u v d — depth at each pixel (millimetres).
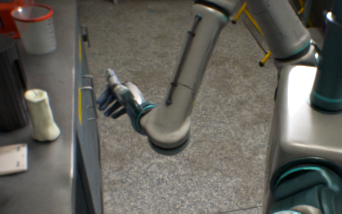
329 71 618
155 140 681
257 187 2077
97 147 1840
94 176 1490
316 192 545
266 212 703
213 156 2233
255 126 2470
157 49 3124
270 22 770
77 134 1134
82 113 1337
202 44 684
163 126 686
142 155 2196
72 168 853
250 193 2042
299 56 820
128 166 2124
